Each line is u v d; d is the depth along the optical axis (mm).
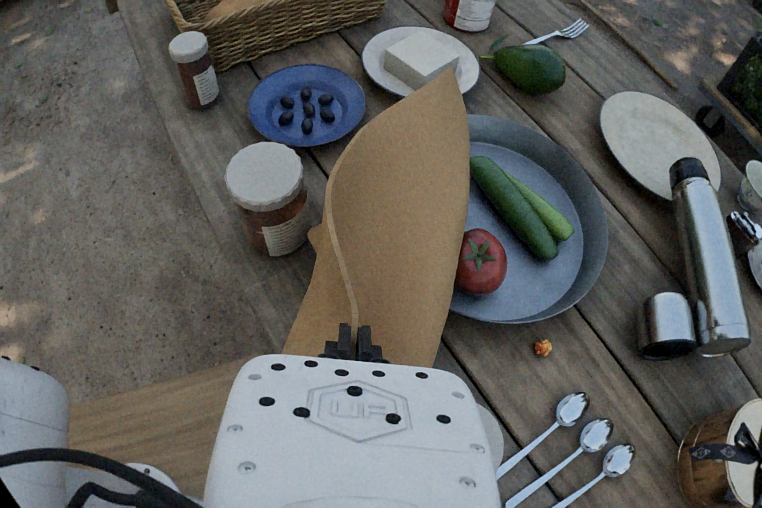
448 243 403
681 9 2396
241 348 1158
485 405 429
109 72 1602
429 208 399
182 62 496
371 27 692
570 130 625
